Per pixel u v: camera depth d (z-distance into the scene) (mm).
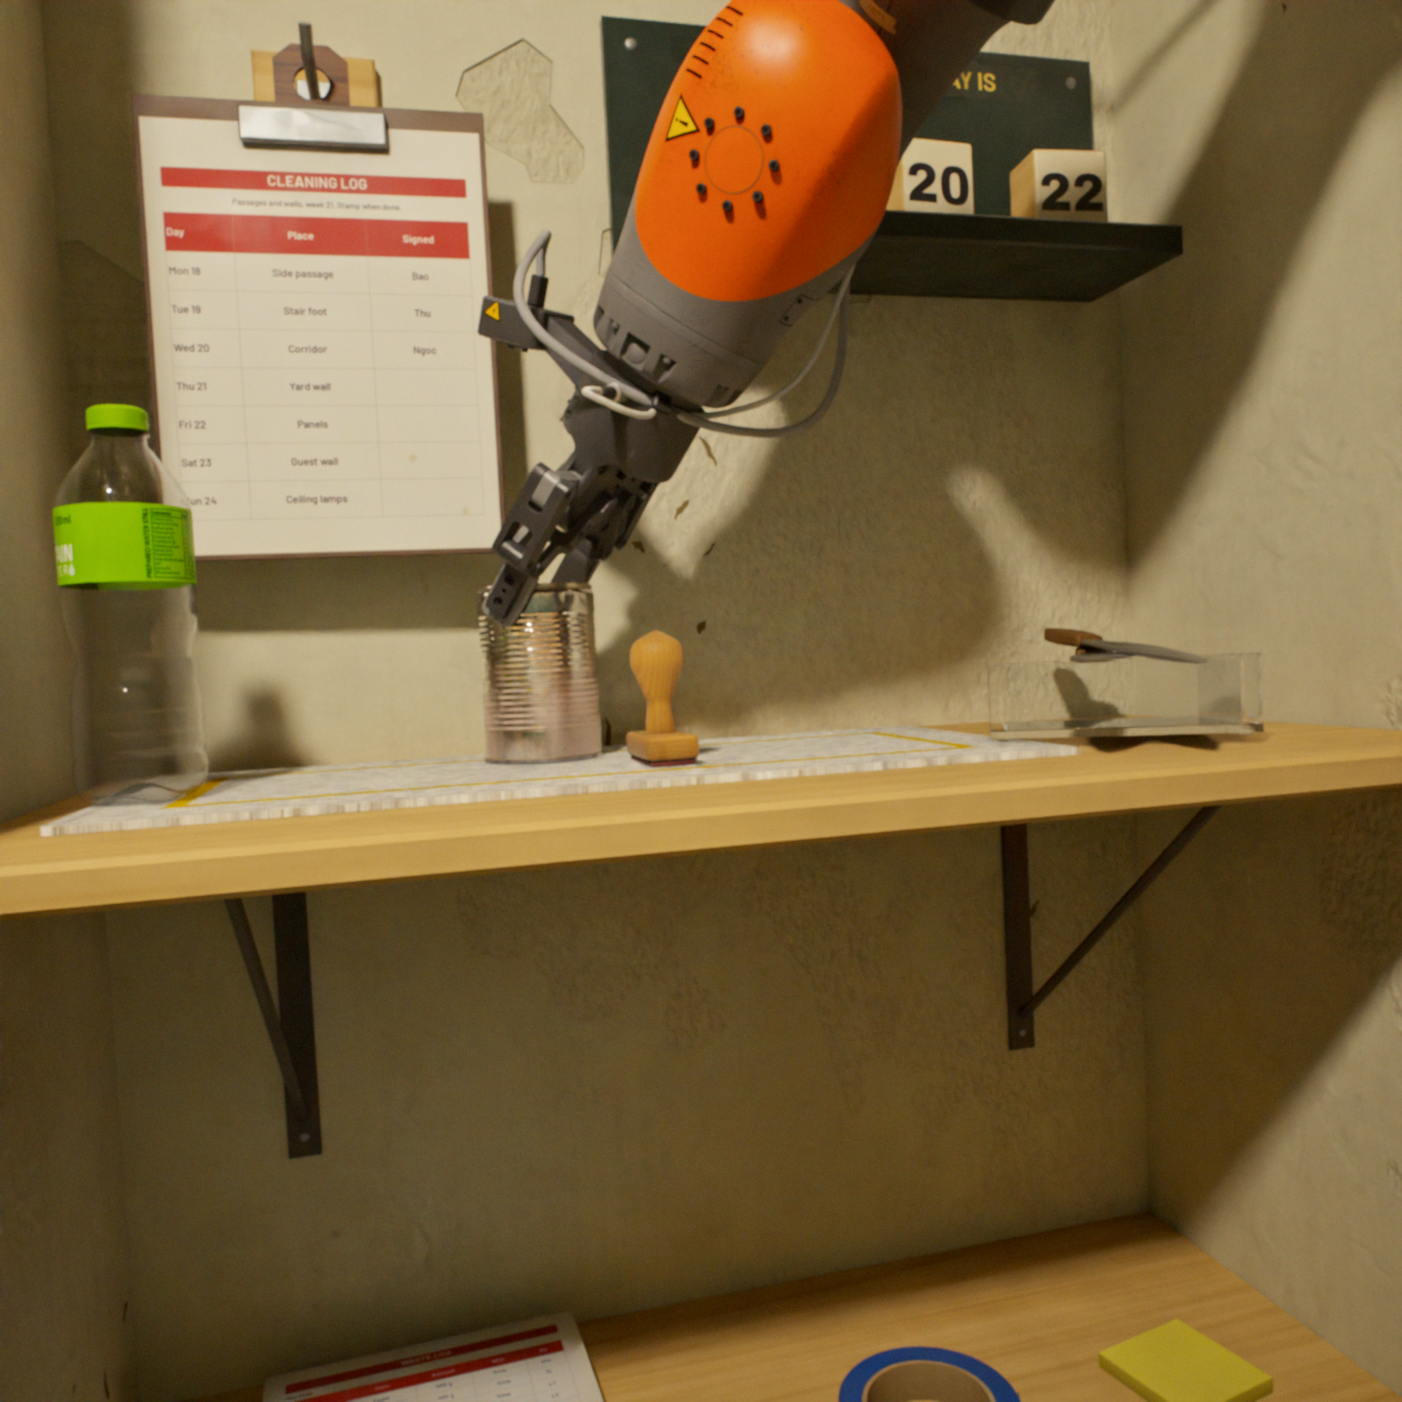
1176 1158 932
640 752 651
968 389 908
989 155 893
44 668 664
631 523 751
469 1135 824
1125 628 950
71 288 746
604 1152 850
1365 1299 749
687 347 605
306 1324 799
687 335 601
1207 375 844
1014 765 599
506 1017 829
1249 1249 854
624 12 830
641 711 848
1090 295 913
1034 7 554
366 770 706
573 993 841
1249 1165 849
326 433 731
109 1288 720
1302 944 785
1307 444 755
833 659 885
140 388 758
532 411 822
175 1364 778
